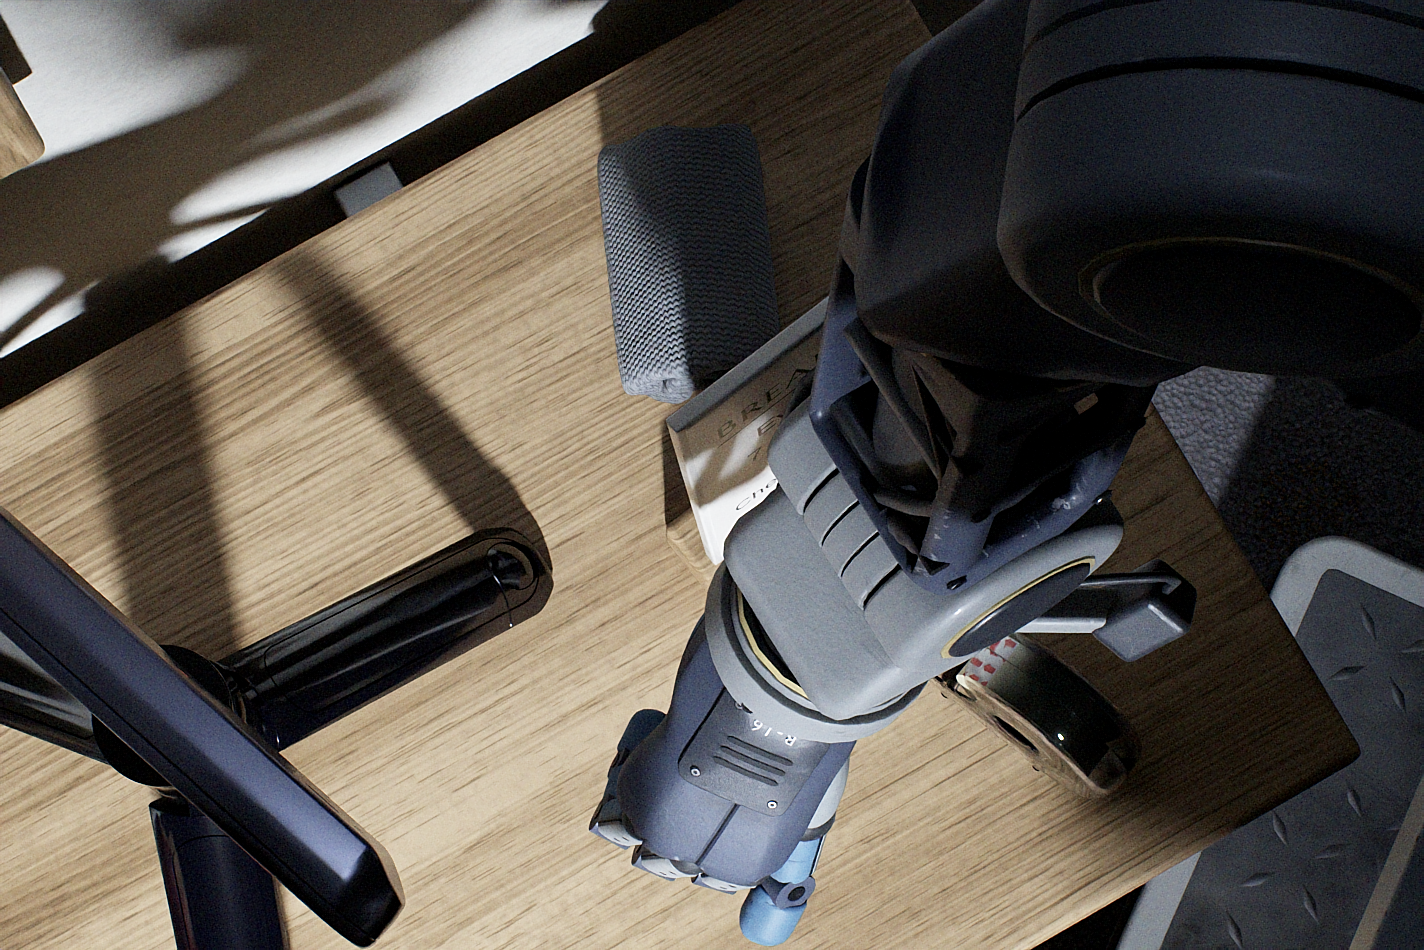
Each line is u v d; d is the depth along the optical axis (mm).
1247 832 2034
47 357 1488
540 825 1416
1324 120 723
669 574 1432
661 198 1400
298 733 1321
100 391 1442
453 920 1410
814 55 1465
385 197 1459
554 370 1444
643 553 1433
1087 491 1018
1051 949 2205
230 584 1431
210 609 1429
